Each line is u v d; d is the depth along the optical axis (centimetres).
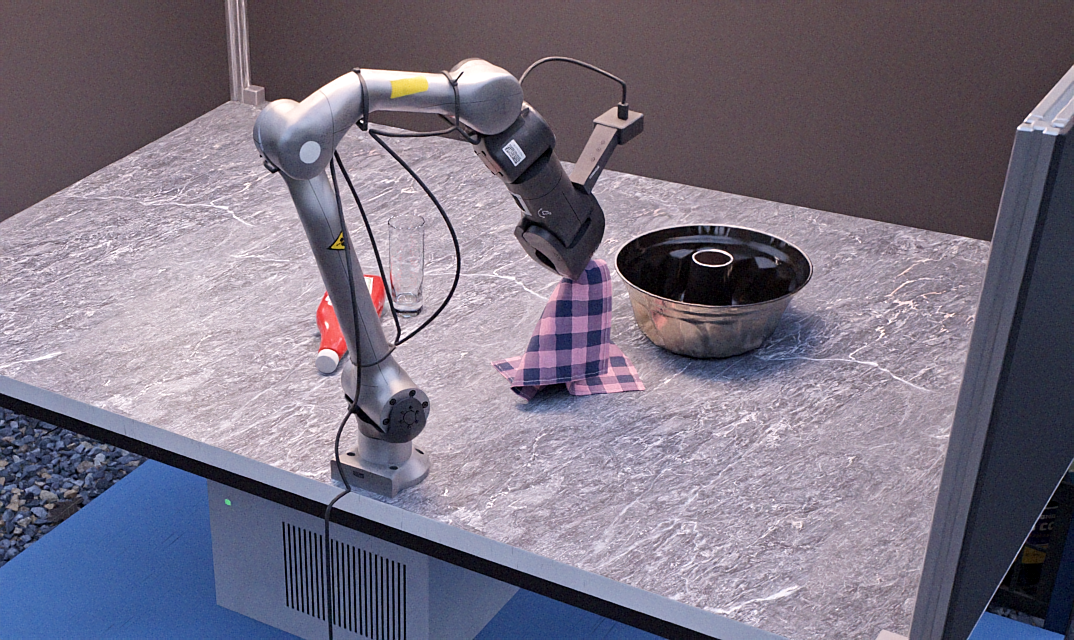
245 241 258.9
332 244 181.2
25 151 268.5
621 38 263.7
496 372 221.2
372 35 289.5
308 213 179.2
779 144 257.3
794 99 252.7
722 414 209.9
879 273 240.1
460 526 191.6
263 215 266.8
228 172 282.1
